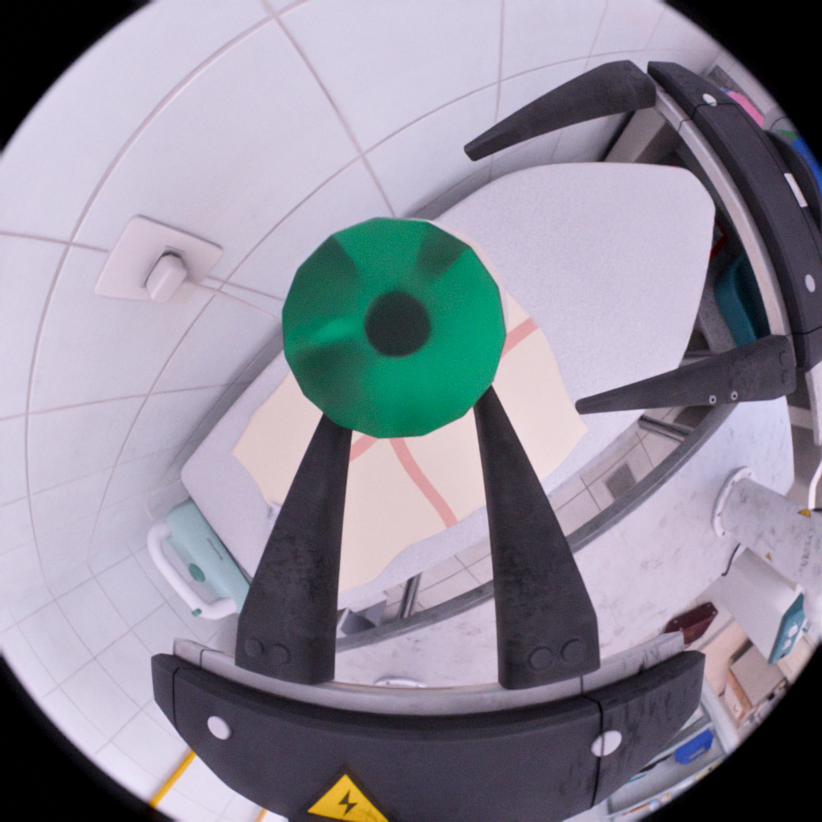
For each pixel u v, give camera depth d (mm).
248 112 131
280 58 99
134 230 142
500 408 82
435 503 410
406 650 416
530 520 60
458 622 393
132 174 106
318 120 179
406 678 425
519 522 60
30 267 75
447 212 365
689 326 319
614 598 349
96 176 81
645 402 79
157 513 776
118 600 532
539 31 129
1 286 55
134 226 139
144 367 288
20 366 108
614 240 328
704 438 312
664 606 334
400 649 417
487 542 1312
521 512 61
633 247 323
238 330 401
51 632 222
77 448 253
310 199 274
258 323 427
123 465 399
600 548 347
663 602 334
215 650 52
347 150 236
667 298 322
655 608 337
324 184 266
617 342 346
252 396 438
